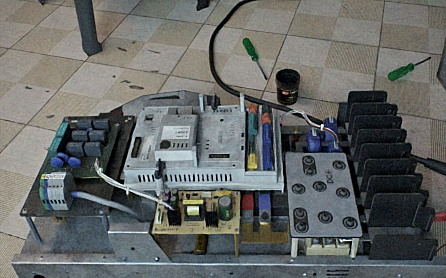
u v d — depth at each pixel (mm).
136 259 691
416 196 639
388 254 668
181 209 688
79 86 1367
